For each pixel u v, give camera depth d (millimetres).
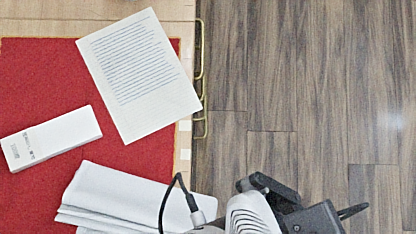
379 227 1927
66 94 1139
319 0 2097
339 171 1967
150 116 1129
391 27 2075
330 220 465
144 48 1158
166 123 1126
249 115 2008
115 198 1017
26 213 1090
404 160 1974
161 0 1181
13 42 1162
